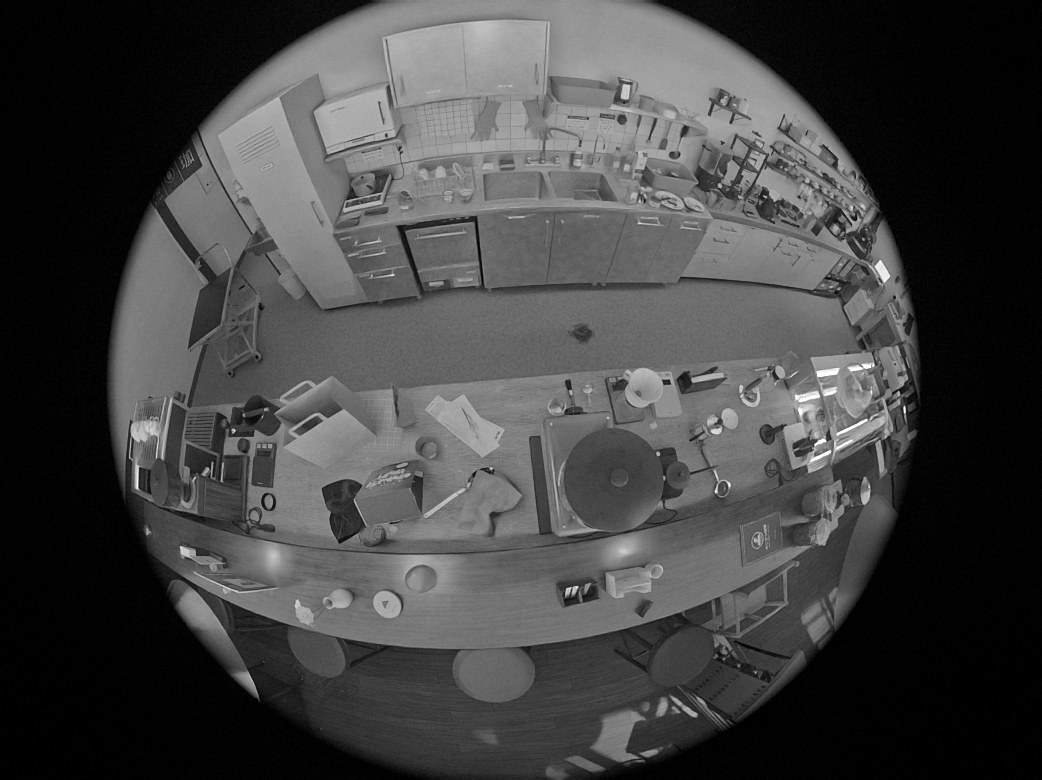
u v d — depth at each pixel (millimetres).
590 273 2309
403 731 1130
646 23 843
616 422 1146
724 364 1275
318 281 2076
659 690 1286
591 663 1433
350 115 1207
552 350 2299
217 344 2354
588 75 1314
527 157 1847
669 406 1163
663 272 2319
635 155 1767
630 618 748
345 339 2340
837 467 1860
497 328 2372
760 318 2487
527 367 2243
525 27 855
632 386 1021
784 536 809
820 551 1567
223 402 2102
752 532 825
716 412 1182
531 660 930
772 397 1209
